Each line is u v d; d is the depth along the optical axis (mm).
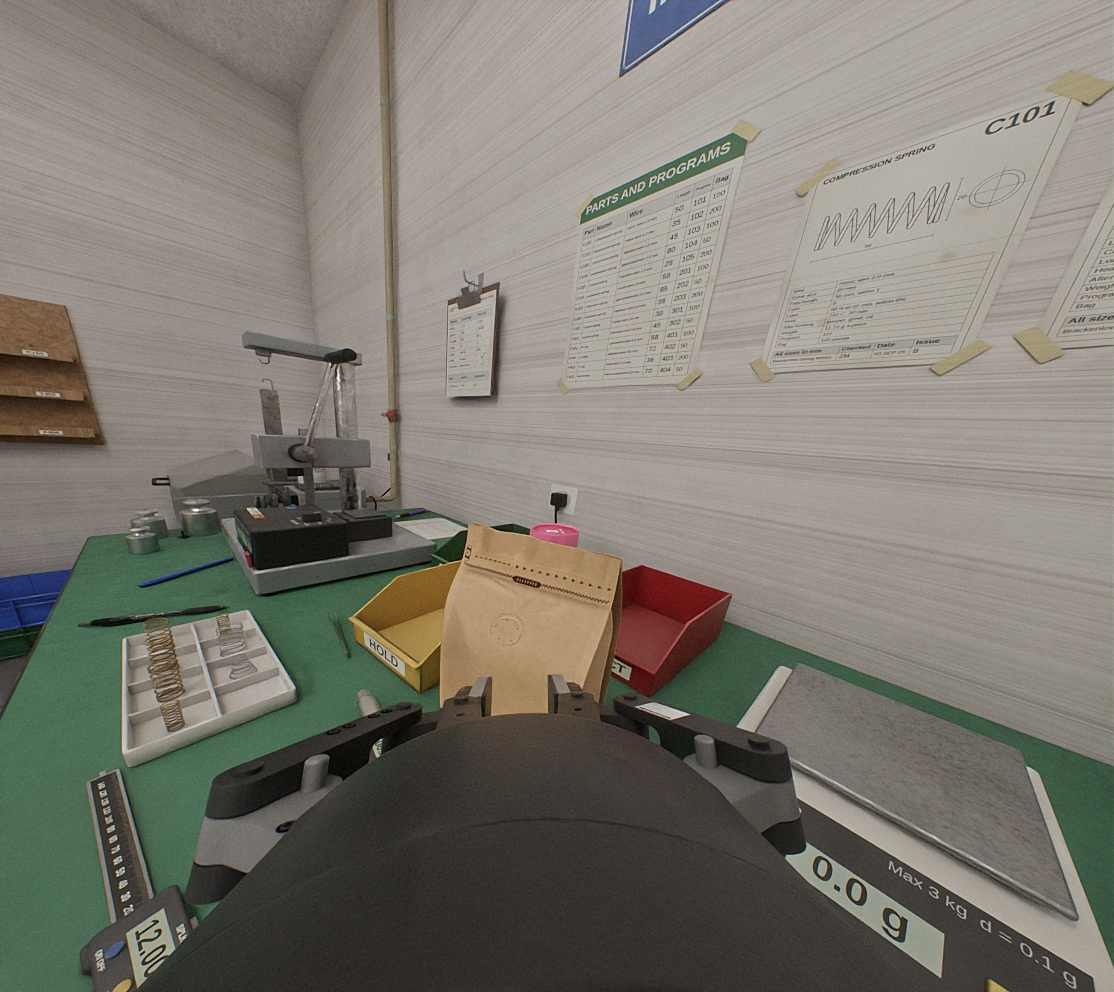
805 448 513
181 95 1356
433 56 915
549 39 686
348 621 527
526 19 714
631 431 697
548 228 756
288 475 779
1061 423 364
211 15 1223
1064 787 338
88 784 273
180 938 191
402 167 1085
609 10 603
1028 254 362
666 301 612
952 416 413
